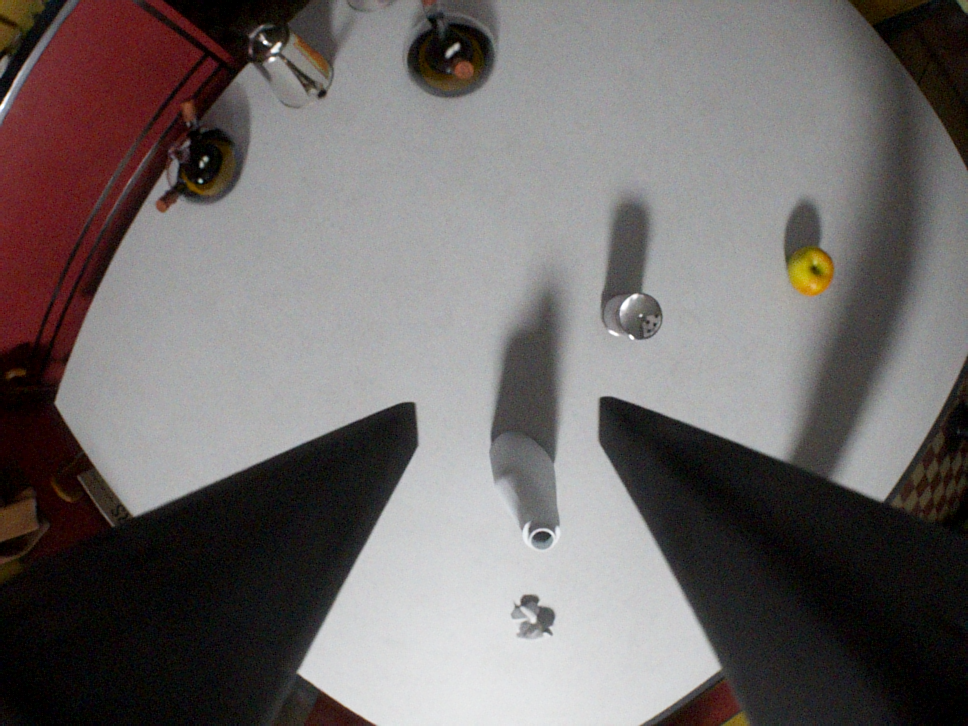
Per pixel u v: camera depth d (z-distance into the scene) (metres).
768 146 0.507
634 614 0.606
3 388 0.682
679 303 0.546
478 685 0.640
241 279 0.576
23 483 0.608
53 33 0.294
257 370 0.590
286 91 0.485
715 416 0.561
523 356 0.566
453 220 0.550
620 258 0.544
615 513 0.586
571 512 0.589
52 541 0.660
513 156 0.535
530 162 0.535
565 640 0.618
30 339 0.713
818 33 0.463
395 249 0.559
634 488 0.080
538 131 0.529
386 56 0.524
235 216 0.565
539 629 0.588
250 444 0.606
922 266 0.502
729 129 0.509
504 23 0.509
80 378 0.619
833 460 0.557
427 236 0.554
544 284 0.554
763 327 0.541
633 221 0.536
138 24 0.440
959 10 0.827
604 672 0.624
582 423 0.573
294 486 0.052
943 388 0.524
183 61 0.604
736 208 0.524
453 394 0.578
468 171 0.541
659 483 0.065
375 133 0.540
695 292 0.542
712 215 0.528
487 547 0.603
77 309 0.837
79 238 0.697
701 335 0.549
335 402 0.589
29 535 0.562
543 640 0.620
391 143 0.541
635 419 0.085
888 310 0.520
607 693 0.631
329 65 0.519
